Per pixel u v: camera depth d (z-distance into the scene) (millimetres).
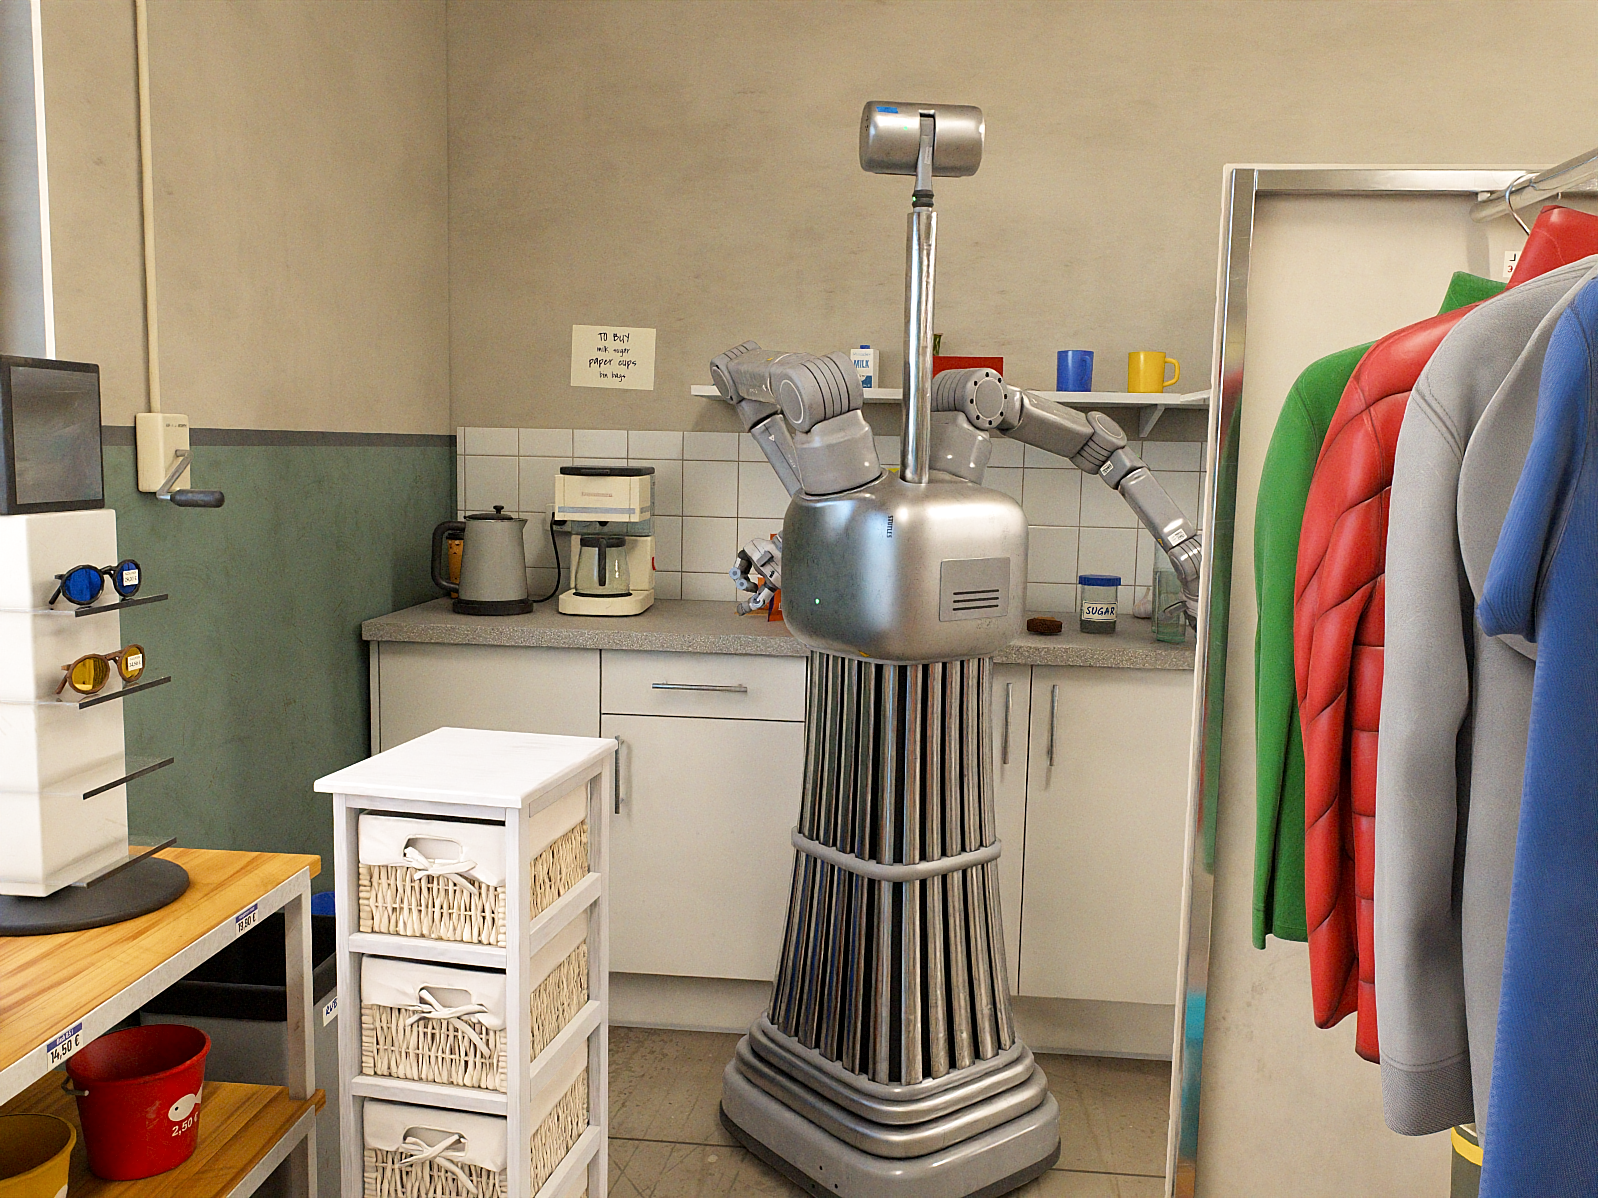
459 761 1555
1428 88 3086
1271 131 3129
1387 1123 1089
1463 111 3084
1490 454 985
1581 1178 878
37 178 1834
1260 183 1496
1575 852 844
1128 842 2789
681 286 3304
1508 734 1009
